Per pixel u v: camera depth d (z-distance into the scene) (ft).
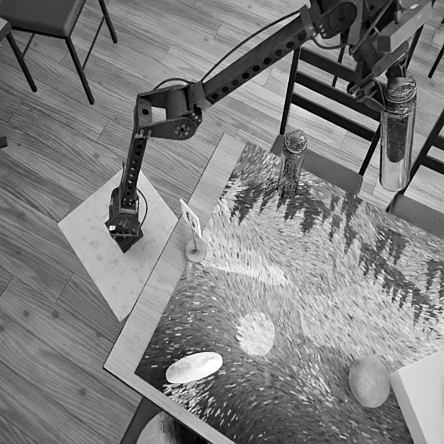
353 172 5.533
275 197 4.338
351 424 3.506
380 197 7.143
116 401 5.917
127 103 7.954
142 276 4.282
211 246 4.132
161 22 8.769
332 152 7.499
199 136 7.651
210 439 3.473
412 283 3.973
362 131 5.060
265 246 4.129
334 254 4.091
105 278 4.276
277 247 4.124
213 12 8.872
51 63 8.352
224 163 4.506
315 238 4.158
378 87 2.700
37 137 7.666
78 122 7.790
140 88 8.092
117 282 4.259
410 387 3.359
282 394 3.600
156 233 4.466
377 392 3.439
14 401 5.926
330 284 3.975
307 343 3.765
